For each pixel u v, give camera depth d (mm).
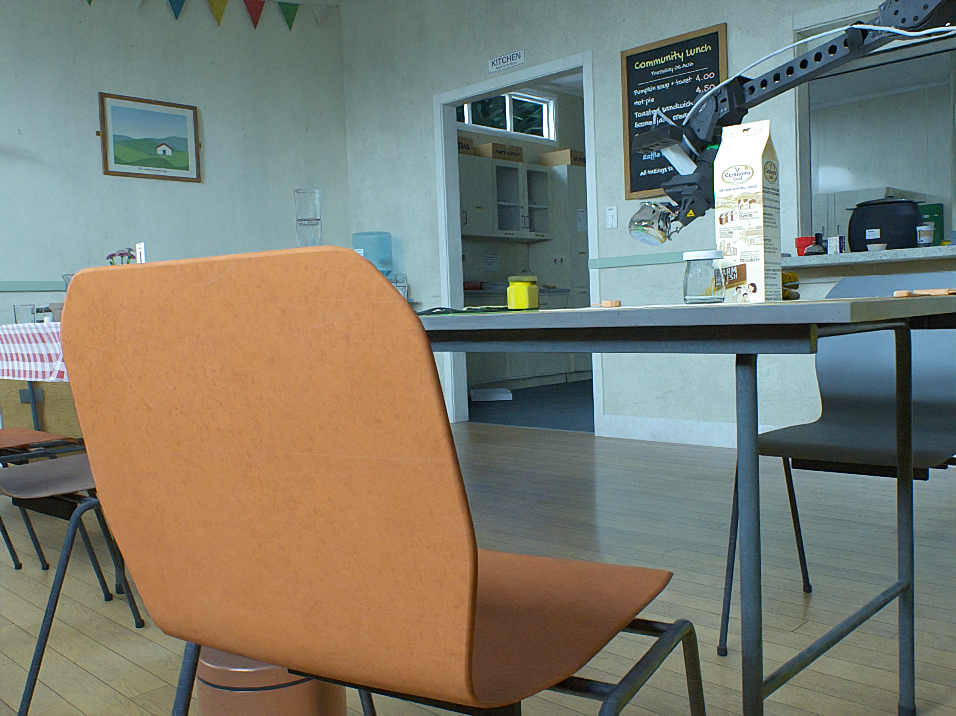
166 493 701
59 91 4804
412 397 551
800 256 3617
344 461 594
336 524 616
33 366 2418
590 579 907
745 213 1258
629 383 4682
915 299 994
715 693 1604
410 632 614
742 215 1261
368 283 541
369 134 6051
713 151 1537
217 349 619
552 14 4874
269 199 5782
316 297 562
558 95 8927
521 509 3142
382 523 596
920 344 1927
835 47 1348
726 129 1303
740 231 1264
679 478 3581
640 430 4634
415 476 570
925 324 1427
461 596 583
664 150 1529
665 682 1660
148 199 5181
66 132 4834
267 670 1116
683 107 4330
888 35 1224
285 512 637
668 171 4414
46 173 4760
